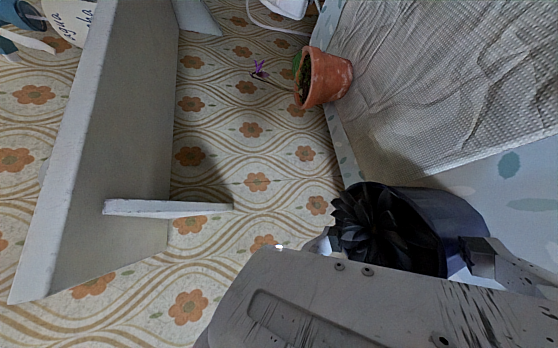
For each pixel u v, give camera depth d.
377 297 0.070
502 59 0.107
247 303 0.089
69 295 0.207
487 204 0.118
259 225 0.294
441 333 0.053
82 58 0.140
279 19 0.513
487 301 0.057
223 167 0.312
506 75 0.106
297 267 0.101
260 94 0.394
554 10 0.089
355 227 0.132
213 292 0.246
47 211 0.102
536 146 0.098
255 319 0.081
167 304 0.228
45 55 0.297
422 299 0.064
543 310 0.051
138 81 0.199
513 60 0.103
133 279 0.228
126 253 0.158
